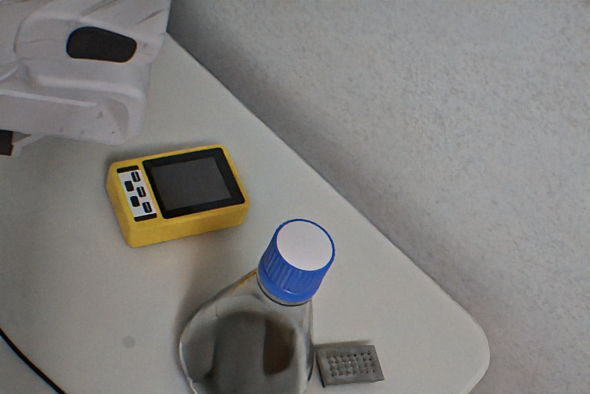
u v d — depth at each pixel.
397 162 0.826
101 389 0.637
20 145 0.472
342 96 0.814
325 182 0.825
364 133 0.827
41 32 0.335
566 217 0.761
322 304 0.758
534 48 0.681
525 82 0.704
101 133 0.456
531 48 0.683
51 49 0.351
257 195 0.785
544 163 0.741
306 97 0.838
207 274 0.725
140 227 0.687
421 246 0.873
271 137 0.825
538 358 0.878
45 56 0.354
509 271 0.832
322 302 0.759
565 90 0.689
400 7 0.723
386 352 0.761
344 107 0.821
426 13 0.713
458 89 0.742
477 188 0.794
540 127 0.722
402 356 0.766
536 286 0.825
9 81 0.401
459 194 0.809
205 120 0.802
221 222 0.740
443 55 0.730
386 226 0.883
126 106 0.422
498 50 0.699
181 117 0.792
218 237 0.747
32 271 0.657
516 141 0.743
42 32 0.336
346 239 0.803
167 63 0.817
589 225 0.753
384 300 0.787
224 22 0.837
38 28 0.331
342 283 0.777
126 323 0.672
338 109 0.826
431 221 0.847
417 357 0.772
